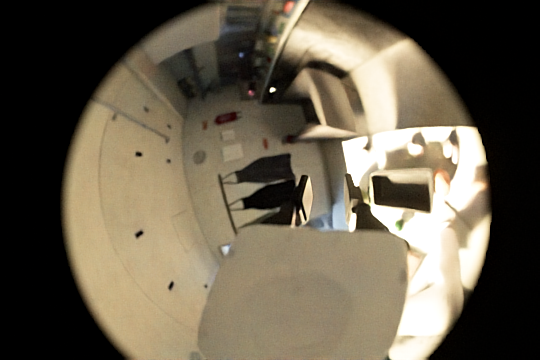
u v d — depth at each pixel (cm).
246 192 148.4
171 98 43.7
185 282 62.1
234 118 117.7
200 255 113.3
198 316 47.2
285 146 148.9
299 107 139.2
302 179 10.5
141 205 38.0
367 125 71.3
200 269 99.0
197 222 135.0
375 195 30.6
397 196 23.6
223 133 122.6
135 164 29.0
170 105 48.6
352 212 6.8
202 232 141.3
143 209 39.9
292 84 65.2
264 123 134.0
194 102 91.6
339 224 177.9
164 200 69.9
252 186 148.9
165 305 24.5
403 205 19.0
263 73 66.4
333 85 47.6
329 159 159.9
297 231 5.2
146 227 40.3
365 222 5.3
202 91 77.9
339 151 132.8
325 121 60.4
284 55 31.1
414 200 15.9
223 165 133.3
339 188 158.7
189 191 126.1
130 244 20.4
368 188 33.5
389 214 28.6
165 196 72.2
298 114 142.0
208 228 143.0
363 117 69.9
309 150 159.0
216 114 111.6
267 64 47.0
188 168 119.3
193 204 131.0
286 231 5.4
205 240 144.5
